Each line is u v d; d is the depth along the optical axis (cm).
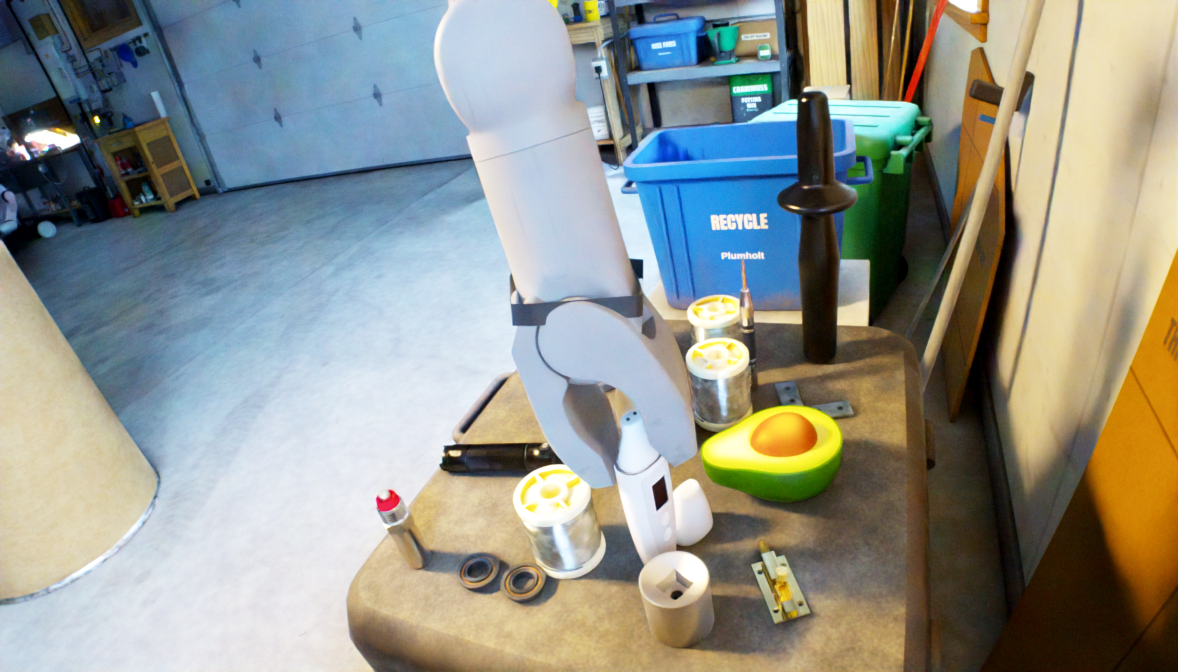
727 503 48.5
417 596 45.4
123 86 567.4
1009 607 97.7
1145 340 53.5
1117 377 64.2
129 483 159.5
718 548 44.9
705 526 45.7
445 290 262.6
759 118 176.0
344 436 183.2
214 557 145.6
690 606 36.3
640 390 33.3
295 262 337.9
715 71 327.6
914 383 57.5
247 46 480.0
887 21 299.7
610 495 51.6
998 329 131.2
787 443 44.8
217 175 578.6
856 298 109.6
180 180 575.2
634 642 39.4
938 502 123.6
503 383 77.9
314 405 201.6
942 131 233.9
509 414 63.8
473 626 42.4
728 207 101.1
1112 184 66.4
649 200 104.8
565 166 30.4
